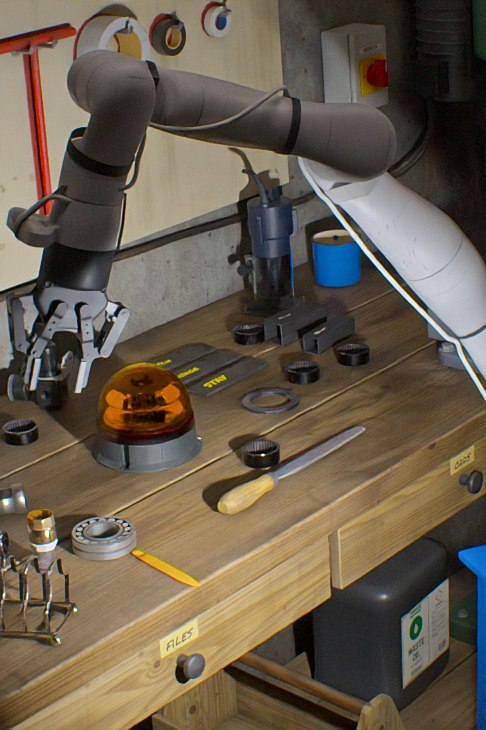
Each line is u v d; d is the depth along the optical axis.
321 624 2.796
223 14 2.655
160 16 2.586
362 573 2.228
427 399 2.364
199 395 2.441
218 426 2.327
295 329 2.618
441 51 3.044
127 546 1.975
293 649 3.214
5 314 2.481
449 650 2.914
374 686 2.765
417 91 3.063
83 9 2.460
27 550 2.005
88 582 1.916
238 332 2.626
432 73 3.026
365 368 2.496
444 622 2.854
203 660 1.952
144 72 1.625
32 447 2.300
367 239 3.147
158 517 2.067
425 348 2.567
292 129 1.743
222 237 2.827
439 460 2.244
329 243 2.913
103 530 2.017
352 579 2.212
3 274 2.437
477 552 2.171
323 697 2.475
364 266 3.156
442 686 2.861
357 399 2.383
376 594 2.701
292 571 2.103
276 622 2.098
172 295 2.757
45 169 2.436
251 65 2.772
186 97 1.674
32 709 1.722
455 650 2.972
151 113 1.647
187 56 2.650
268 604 2.077
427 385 2.414
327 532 2.073
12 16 2.357
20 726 1.773
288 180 2.903
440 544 2.840
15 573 1.948
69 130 2.485
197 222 2.771
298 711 2.691
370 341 2.603
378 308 2.745
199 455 2.238
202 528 2.030
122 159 1.656
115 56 1.641
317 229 3.024
